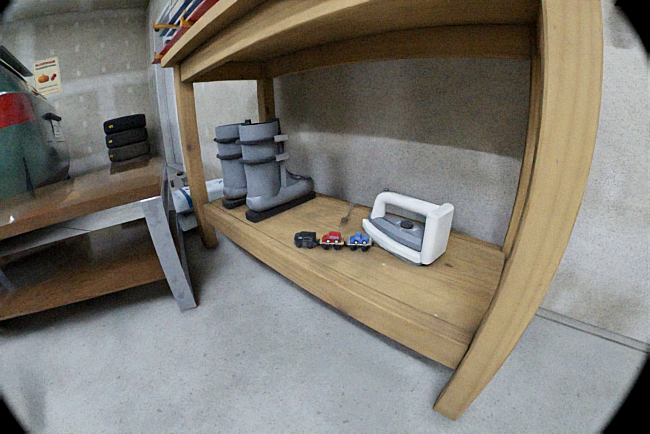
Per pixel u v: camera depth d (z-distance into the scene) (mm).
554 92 167
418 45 602
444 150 751
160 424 375
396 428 387
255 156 788
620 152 353
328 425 411
